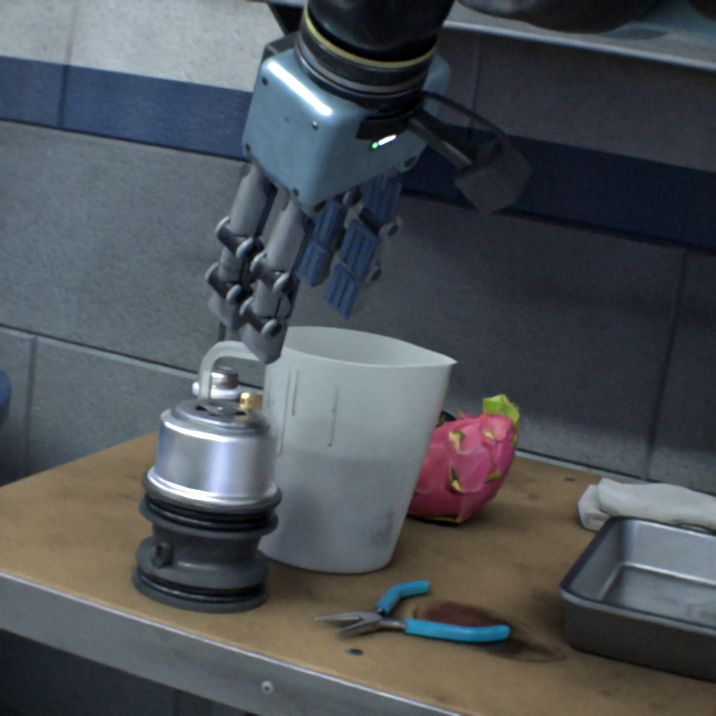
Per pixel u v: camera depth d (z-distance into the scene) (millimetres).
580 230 1454
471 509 1233
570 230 1458
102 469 1257
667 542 1190
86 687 1728
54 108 1639
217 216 1587
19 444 1713
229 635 964
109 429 1668
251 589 1012
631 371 1455
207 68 1568
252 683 949
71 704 1739
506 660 990
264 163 761
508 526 1271
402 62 712
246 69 1553
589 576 1086
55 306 1671
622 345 1455
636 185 1429
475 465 1213
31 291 1680
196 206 1594
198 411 1002
